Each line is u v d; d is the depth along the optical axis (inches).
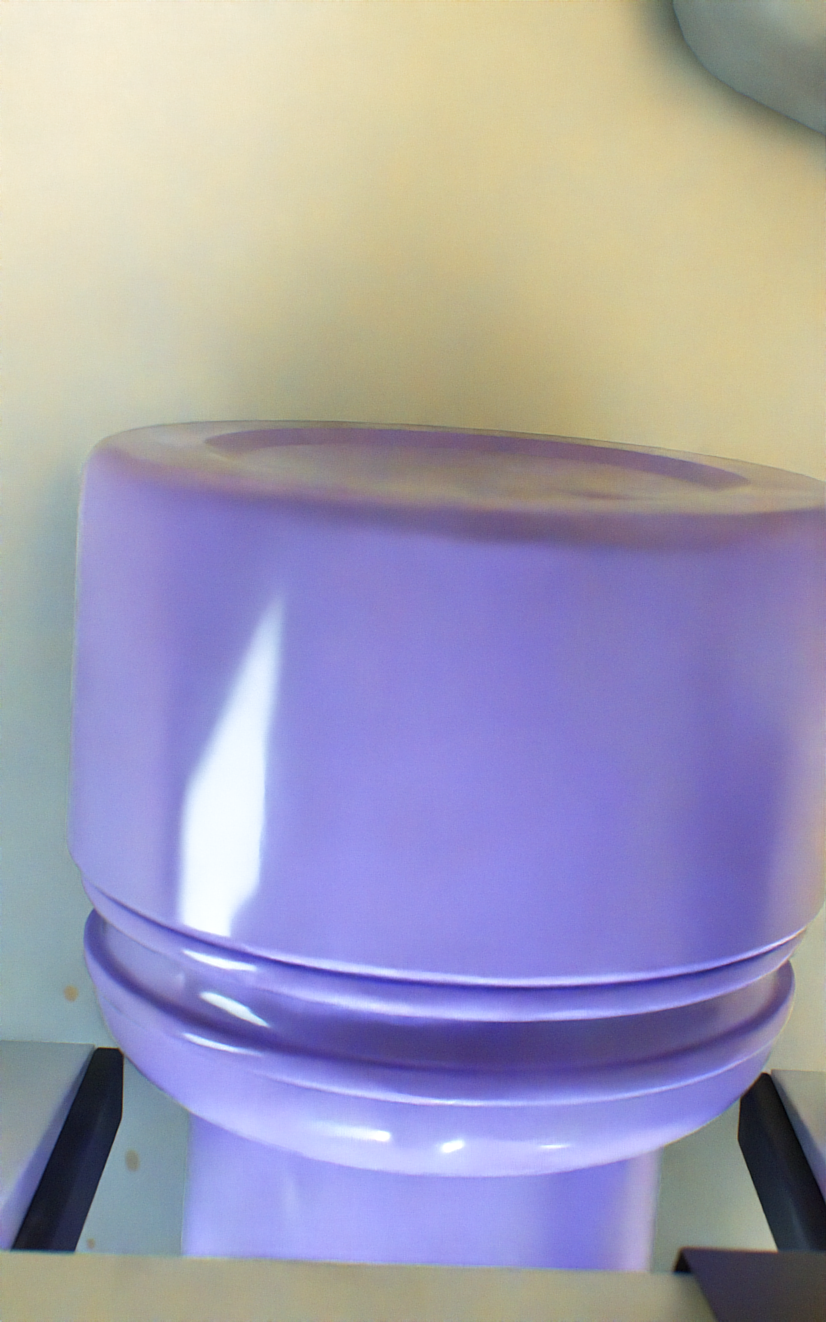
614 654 4.06
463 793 4.06
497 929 4.11
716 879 4.28
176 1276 3.00
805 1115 5.19
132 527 4.30
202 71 5.65
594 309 5.87
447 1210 4.55
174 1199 5.88
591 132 5.83
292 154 5.71
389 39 5.72
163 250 5.67
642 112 5.85
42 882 5.75
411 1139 4.28
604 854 4.13
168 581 4.22
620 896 4.16
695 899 4.25
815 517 4.37
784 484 4.83
